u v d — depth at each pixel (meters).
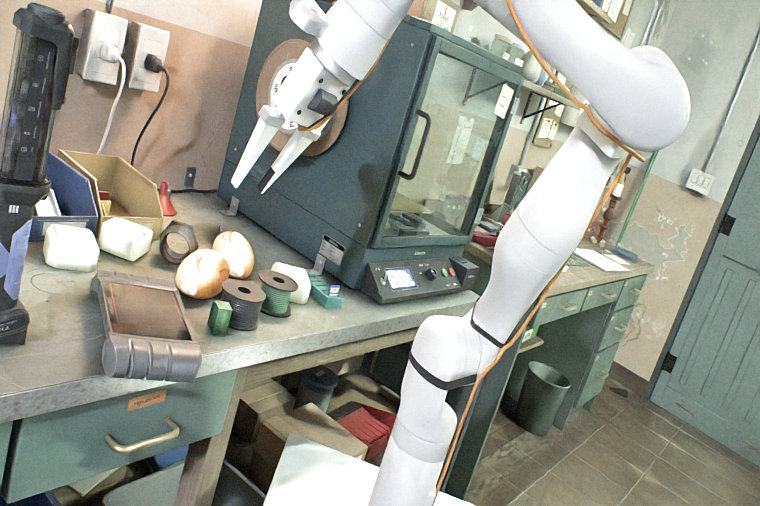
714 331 4.005
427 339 0.997
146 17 1.389
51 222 1.089
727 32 3.918
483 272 2.394
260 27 1.516
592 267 2.852
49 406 0.782
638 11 3.620
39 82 0.734
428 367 0.992
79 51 1.298
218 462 1.130
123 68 1.270
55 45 0.732
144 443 0.899
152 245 1.241
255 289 1.104
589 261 2.915
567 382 3.239
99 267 1.084
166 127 1.525
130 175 1.328
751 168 3.866
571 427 3.433
